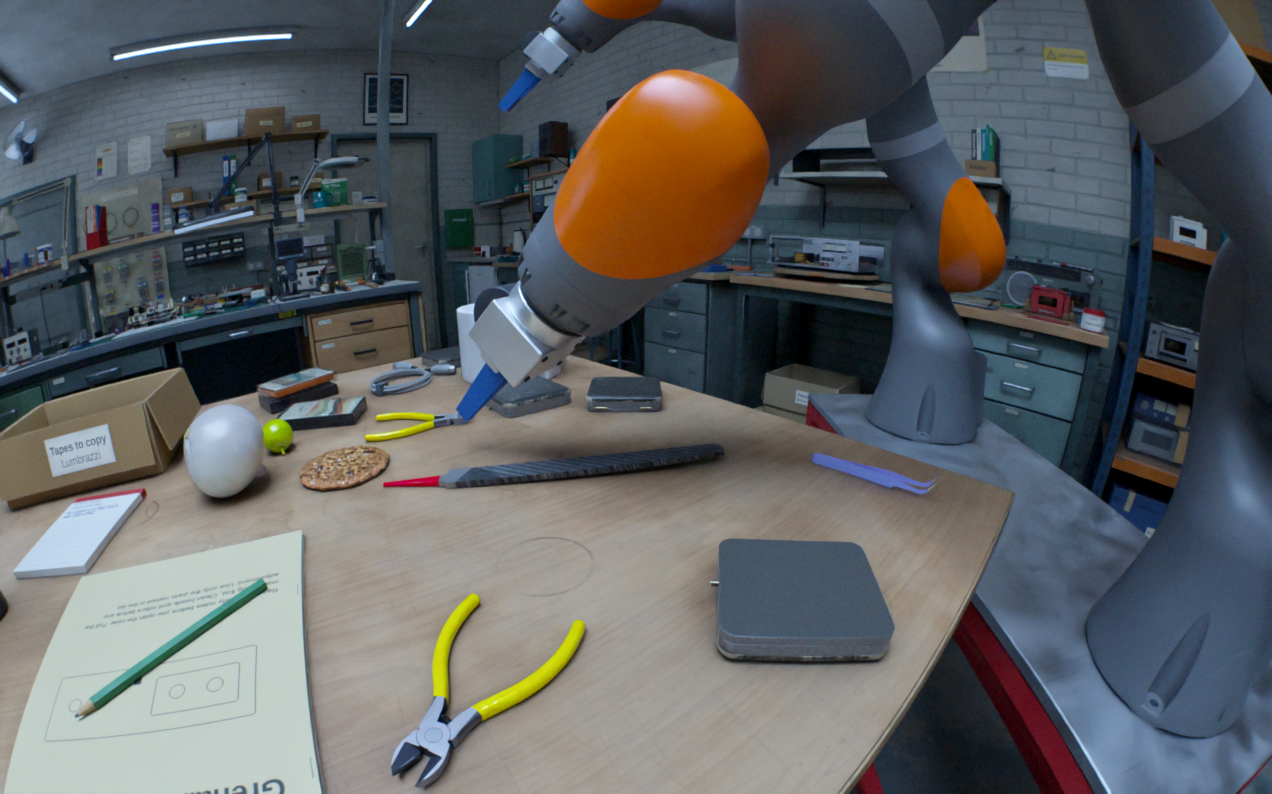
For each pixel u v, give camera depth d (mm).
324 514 364
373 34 3024
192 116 2546
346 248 2246
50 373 1088
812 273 1878
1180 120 158
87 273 1496
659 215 293
